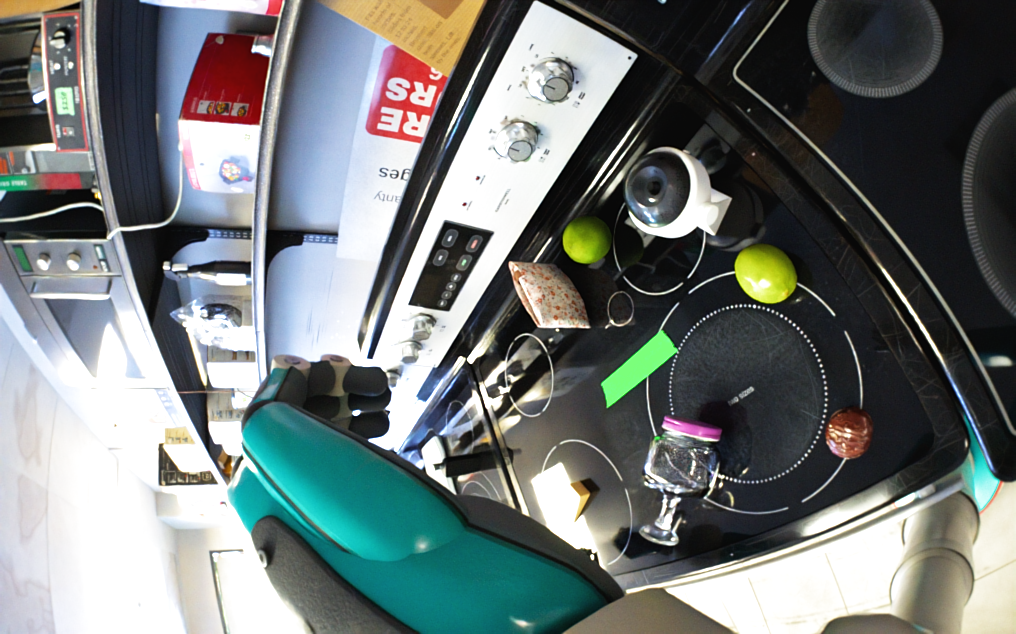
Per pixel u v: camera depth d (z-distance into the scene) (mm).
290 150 1137
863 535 340
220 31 752
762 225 411
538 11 382
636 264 573
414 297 726
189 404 1478
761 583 1115
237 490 56
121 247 691
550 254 738
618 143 584
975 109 192
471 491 994
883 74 268
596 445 632
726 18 393
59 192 630
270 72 575
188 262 1293
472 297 756
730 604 1200
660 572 501
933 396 246
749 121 413
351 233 1474
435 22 675
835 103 321
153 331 943
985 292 206
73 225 622
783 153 381
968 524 329
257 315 1063
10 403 955
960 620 189
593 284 648
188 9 660
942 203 239
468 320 871
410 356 821
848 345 327
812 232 359
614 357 607
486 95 458
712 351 468
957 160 219
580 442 664
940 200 240
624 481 578
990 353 200
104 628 1230
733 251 444
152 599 2155
